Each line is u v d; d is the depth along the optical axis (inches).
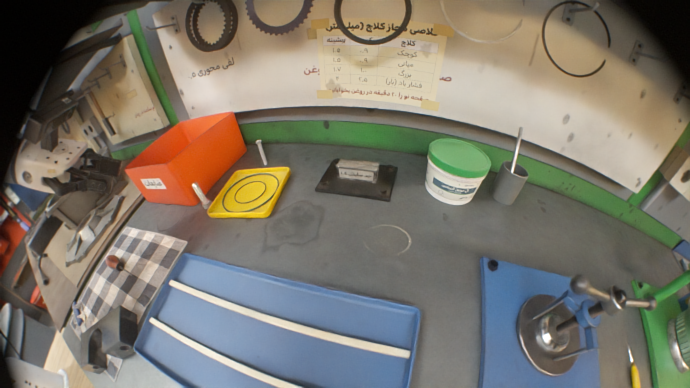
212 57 10.88
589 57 5.82
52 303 8.91
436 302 10.23
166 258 11.63
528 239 12.41
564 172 13.71
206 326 9.30
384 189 13.70
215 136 13.89
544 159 14.13
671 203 9.68
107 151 14.51
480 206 13.89
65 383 8.81
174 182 12.06
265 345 8.98
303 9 7.36
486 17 6.81
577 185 14.03
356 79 12.25
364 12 8.22
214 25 8.55
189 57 10.55
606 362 7.73
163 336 8.80
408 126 15.79
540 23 5.77
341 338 8.93
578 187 14.13
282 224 12.93
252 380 8.11
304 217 13.21
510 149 14.69
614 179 11.21
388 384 8.19
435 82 11.30
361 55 10.72
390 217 13.16
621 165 10.00
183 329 9.12
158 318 9.32
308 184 14.99
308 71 12.12
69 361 10.51
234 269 10.86
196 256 10.98
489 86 10.41
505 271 10.66
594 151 10.53
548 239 12.46
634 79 4.90
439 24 8.02
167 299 9.97
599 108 7.98
